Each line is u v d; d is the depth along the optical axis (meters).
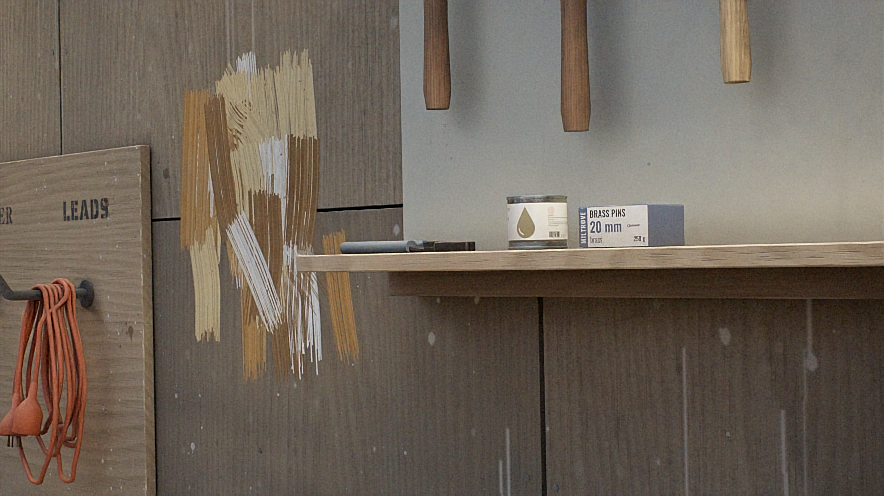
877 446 1.502
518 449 1.868
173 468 2.440
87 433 2.597
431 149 1.947
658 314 1.705
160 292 2.464
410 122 1.977
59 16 2.707
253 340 2.273
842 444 1.532
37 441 2.728
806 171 1.533
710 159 1.621
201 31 2.371
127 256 2.496
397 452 2.035
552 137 1.791
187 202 2.401
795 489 1.573
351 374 2.105
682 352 1.680
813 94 1.526
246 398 2.290
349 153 2.105
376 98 2.061
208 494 2.367
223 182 2.328
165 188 2.450
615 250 1.485
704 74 1.626
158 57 2.463
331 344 2.138
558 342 1.818
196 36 2.381
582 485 1.792
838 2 1.504
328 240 2.138
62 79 2.695
